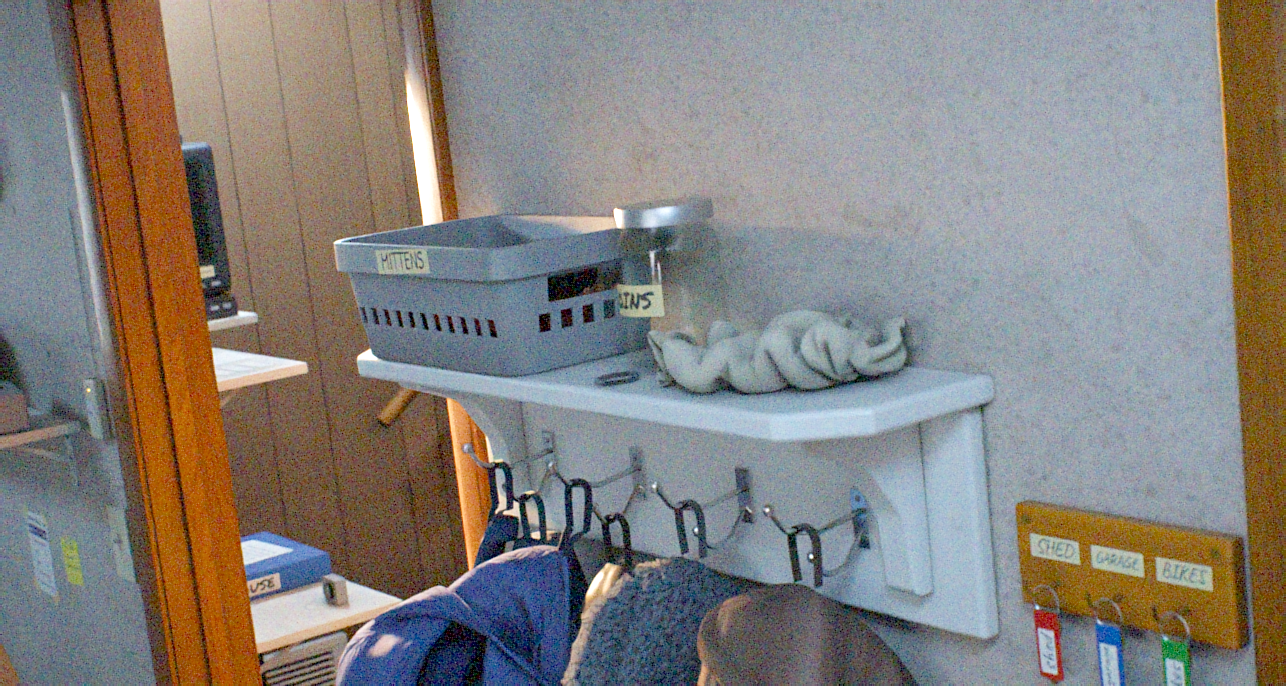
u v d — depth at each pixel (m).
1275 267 1.158
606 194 1.725
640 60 1.648
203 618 2.828
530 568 1.694
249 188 4.601
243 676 2.884
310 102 4.681
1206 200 1.205
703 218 1.520
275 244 4.651
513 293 1.563
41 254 2.959
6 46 2.910
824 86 1.468
